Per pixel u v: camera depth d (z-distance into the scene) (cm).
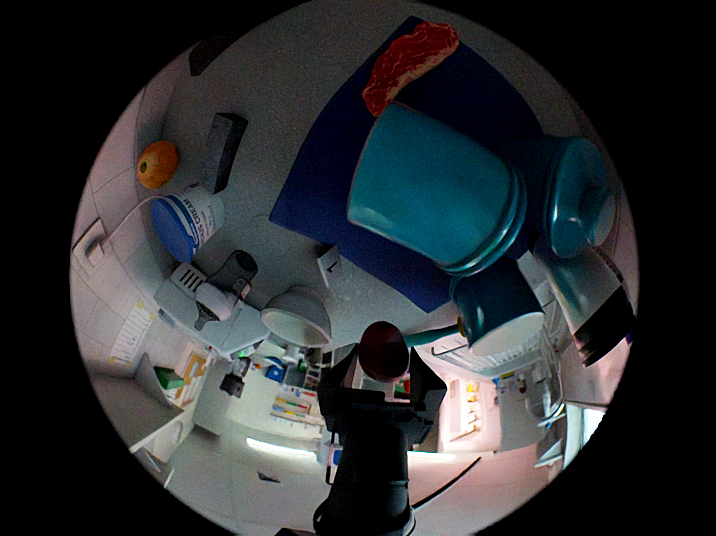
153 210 9.6
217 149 10.2
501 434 71.6
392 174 6.0
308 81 7.4
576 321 5.3
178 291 23.6
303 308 22.5
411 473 126.9
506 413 85.0
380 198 7.0
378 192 6.8
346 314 32.1
